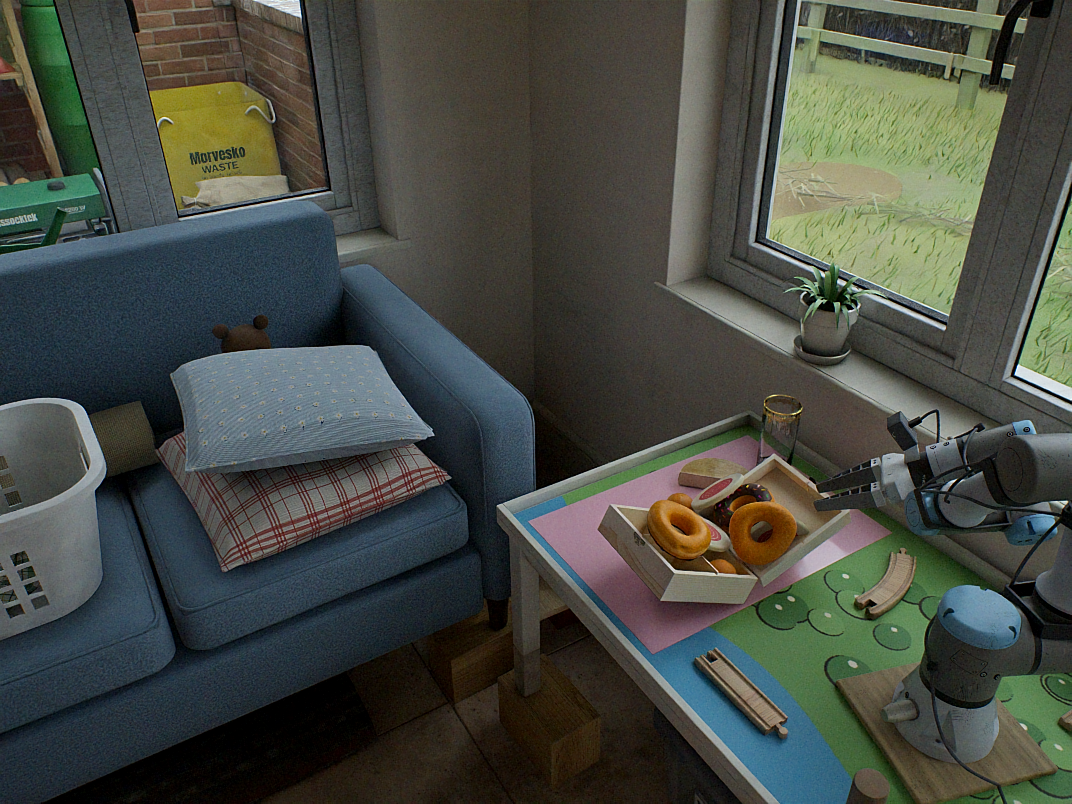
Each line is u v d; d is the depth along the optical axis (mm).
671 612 1336
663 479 1626
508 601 1882
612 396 2313
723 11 1711
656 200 1911
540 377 2649
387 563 1566
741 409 1864
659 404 2130
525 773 1758
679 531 1356
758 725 1151
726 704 1189
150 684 1429
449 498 1633
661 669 1242
